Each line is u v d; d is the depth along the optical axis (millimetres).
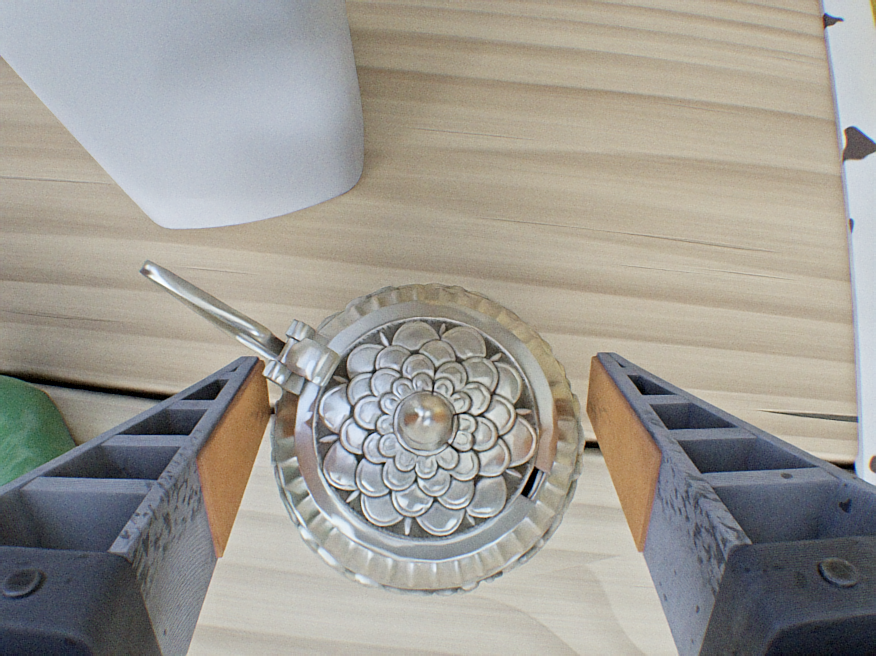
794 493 85
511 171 200
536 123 204
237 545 172
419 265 192
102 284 190
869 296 189
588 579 170
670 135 204
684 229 195
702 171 200
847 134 203
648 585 170
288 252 192
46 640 60
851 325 188
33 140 202
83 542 87
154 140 143
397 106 205
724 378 184
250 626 166
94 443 96
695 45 213
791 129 205
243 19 115
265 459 177
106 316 187
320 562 171
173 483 86
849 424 181
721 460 99
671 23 215
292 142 159
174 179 161
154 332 186
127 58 115
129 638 69
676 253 194
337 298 189
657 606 169
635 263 193
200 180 164
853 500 83
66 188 197
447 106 205
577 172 200
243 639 166
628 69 210
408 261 192
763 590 66
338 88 151
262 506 174
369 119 204
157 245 193
